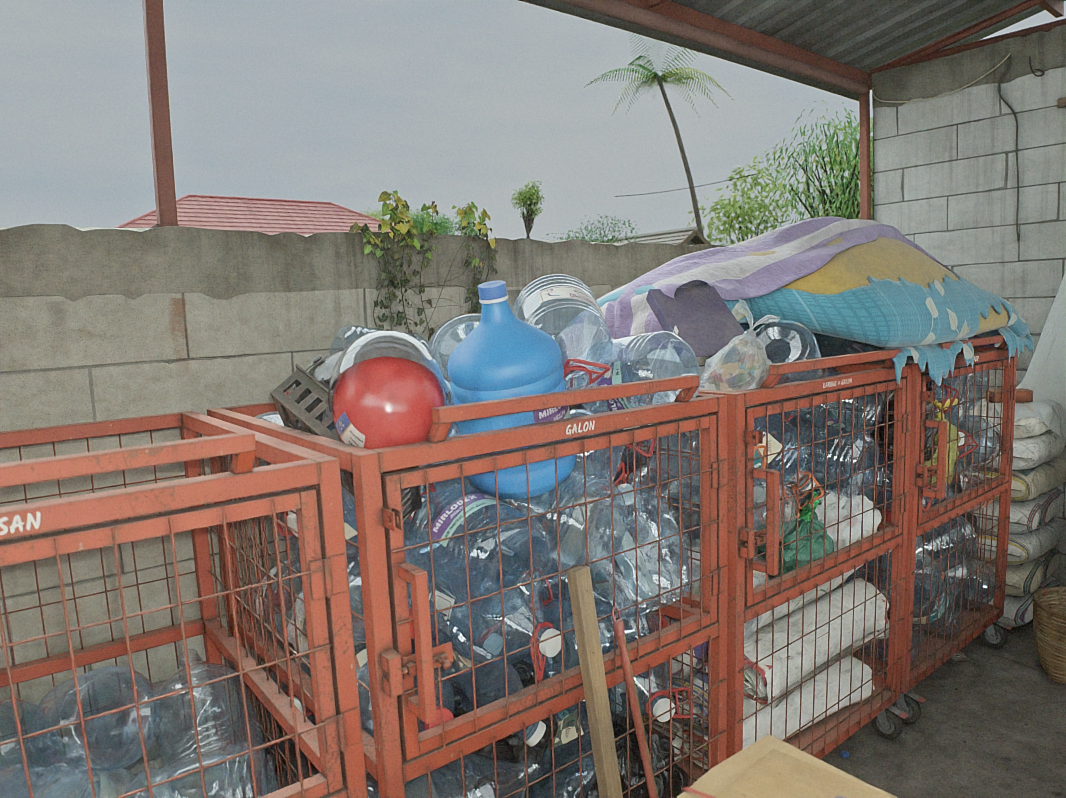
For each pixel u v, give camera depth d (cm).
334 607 132.7
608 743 164.1
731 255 275.7
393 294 265.3
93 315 208.7
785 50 428.6
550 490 173.8
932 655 307.2
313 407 183.2
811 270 256.7
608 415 171.9
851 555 248.3
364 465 134.5
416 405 143.4
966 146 426.3
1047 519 368.8
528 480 157.0
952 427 299.3
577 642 164.7
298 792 130.6
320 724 132.0
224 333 232.3
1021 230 408.4
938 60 432.5
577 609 163.5
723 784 103.7
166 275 220.2
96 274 208.5
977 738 276.8
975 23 418.4
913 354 257.3
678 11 369.6
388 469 137.6
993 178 416.9
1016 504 361.7
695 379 185.7
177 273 222.1
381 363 143.9
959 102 426.3
